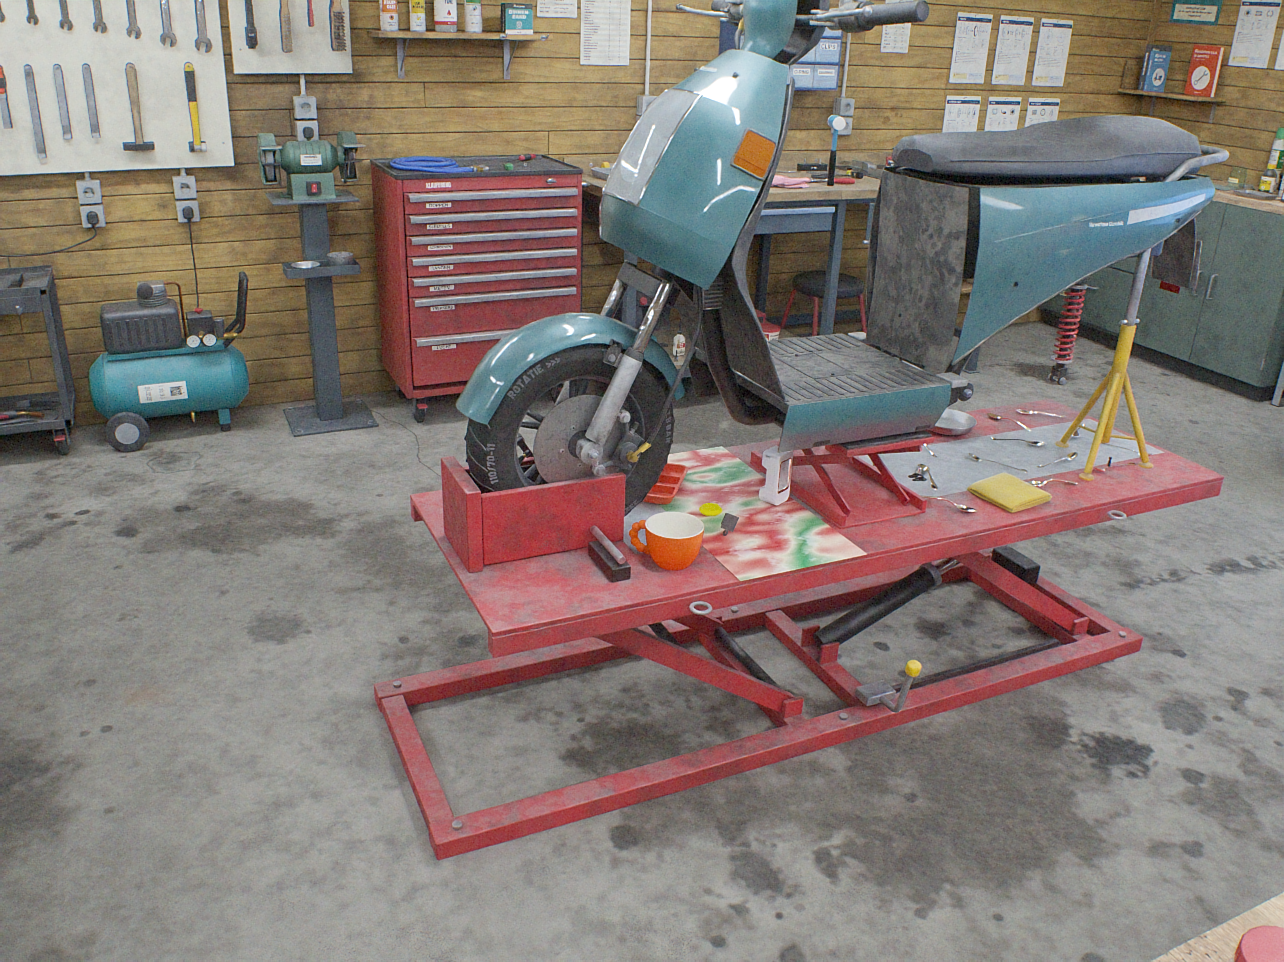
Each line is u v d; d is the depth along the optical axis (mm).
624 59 4238
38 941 1741
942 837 2070
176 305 3699
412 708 2397
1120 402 4590
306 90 3782
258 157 3652
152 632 2638
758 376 2084
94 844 1958
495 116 4116
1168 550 3271
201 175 3742
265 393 4150
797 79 4607
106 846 1955
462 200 3700
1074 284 2248
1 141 3390
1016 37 5017
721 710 2435
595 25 4134
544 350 1893
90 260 3690
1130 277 5155
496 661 2507
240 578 2907
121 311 3565
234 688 2437
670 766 2177
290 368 4155
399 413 4134
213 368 3737
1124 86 5394
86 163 3526
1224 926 798
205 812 2055
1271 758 2322
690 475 2429
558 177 3834
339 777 2170
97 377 3602
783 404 2026
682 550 1970
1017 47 5042
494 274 3834
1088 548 3266
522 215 3788
